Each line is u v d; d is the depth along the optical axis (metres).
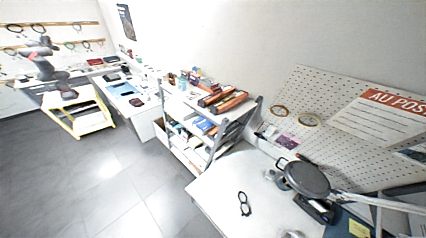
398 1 0.399
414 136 0.490
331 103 0.616
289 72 0.675
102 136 2.052
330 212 0.741
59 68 2.187
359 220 0.764
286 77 0.695
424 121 0.458
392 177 0.591
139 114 1.588
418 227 0.517
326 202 0.779
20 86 1.719
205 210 0.769
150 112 1.688
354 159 0.660
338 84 0.567
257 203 0.809
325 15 0.513
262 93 0.859
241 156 1.058
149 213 1.332
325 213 0.736
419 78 0.437
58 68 2.194
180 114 1.040
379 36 0.451
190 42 1.089
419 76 0.435
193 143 1.138
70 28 2.049
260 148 1.117
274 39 0.668
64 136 2.020
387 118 0.515
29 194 1.412
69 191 1.451
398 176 0.576
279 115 0.795
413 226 0.530
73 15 1.988
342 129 0.634
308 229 0.723
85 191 1.458
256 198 0.830
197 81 0.983
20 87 1.724
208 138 0.958
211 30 0.897
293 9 0.567
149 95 1.826
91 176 1.584
